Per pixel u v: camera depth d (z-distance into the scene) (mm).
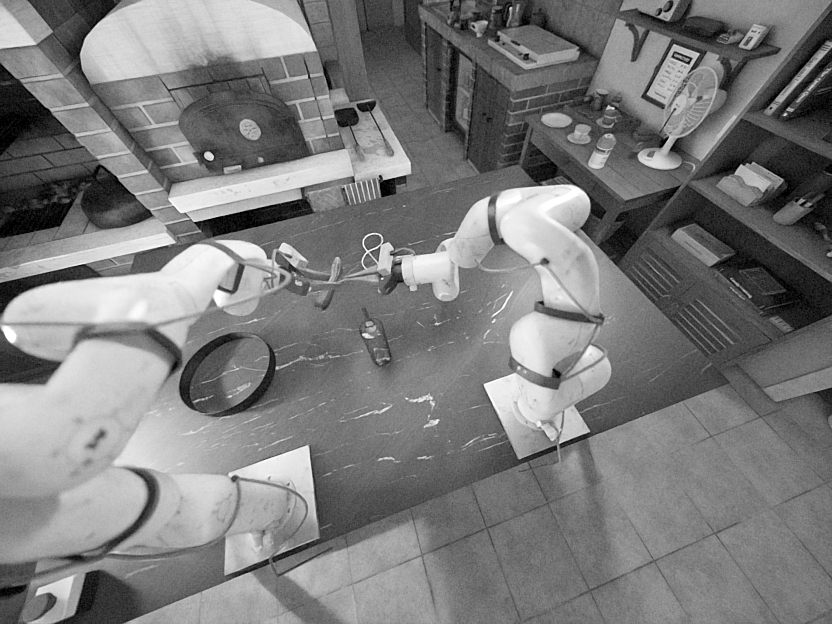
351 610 1185
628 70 1789
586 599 1173
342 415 803
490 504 1359
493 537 1292
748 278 1356
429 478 710
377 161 1413
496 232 537
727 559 1222
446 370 862
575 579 1206
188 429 801
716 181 1383
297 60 1064
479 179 1385
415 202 1310
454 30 2433
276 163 1311
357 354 904
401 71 4384
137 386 272
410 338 927
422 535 1307
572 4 2011
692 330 1580
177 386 872
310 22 4344
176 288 385
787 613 1131
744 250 1491
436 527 1320
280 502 642
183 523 415
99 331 248
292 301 1030
